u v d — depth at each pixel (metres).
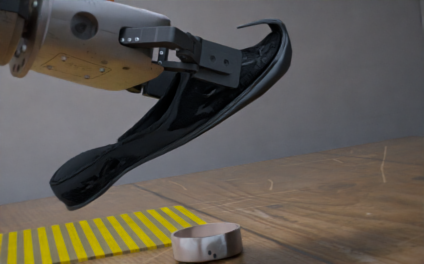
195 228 0.824
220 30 1.605
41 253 0.893
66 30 0.595
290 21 1.654
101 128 1.533
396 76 1.737
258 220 0.944
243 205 1.061
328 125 1.686
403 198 0.961
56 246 0.923
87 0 0.605
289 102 1.657
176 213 1.043
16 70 0.624
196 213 1.046
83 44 0.599
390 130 1.735
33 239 0.986
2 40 0.579
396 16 1.734
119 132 1.544
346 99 1.699
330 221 0.884
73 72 0.638
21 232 1.048
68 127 1.512
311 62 1.671
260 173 1.355
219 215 1.010
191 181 1.367
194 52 0.622
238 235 0.780
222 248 0.764
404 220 0.838
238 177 1.341
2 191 1.476
